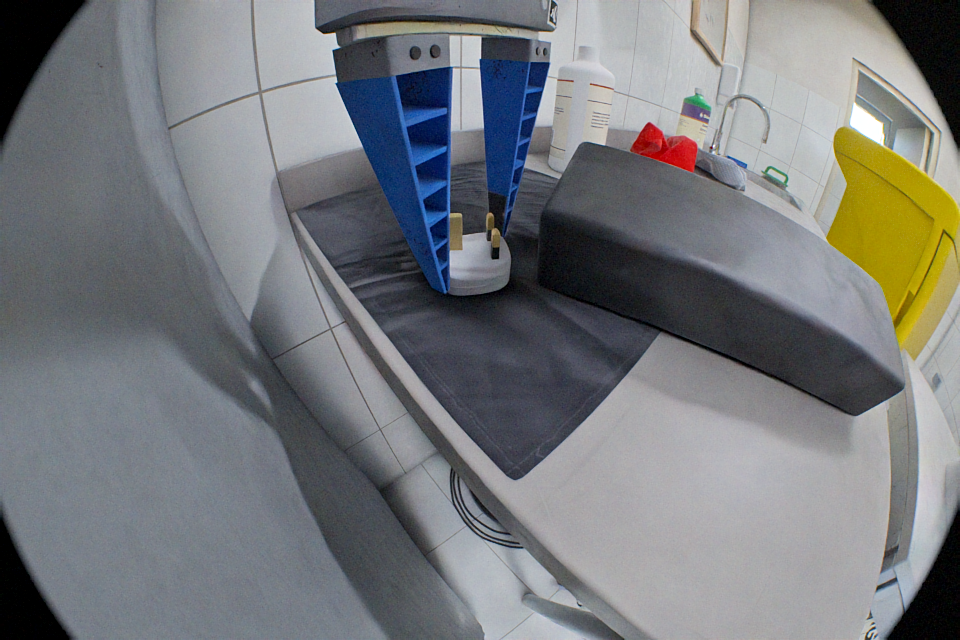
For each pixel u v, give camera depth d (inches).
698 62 25.00
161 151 4.93
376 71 2.43
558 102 12.67
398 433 28.22
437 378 5.25
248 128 8.00
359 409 22.33
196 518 2.40
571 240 5.37
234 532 3.08
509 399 4.97
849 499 2.47
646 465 4.07
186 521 2.16
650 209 5.03
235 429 5.51
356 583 6.19
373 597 6.39
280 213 11.10
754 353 4.94
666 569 2.86
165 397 3.14
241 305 11.96
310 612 3.25
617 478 3.96
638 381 5.26
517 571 26.63
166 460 2.45
